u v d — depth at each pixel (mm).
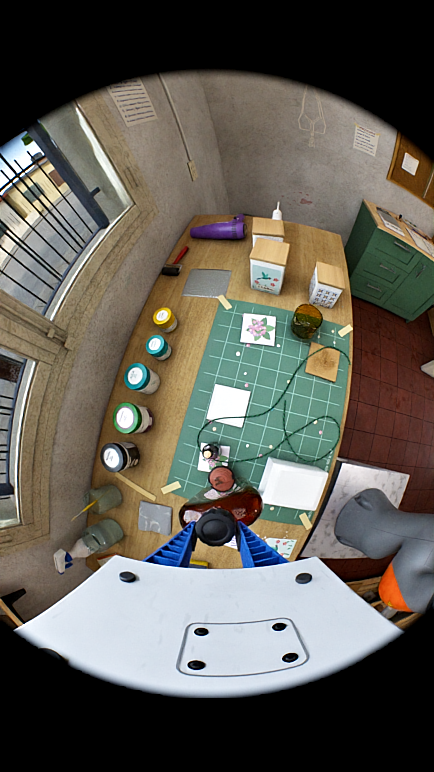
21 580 158
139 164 320
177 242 705
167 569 53
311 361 504
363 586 620
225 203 1084
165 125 247
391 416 1064
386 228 545
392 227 524
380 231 597
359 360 1203
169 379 572
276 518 435
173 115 219
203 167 622
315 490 355
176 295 634
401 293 913
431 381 1009
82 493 522
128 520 499
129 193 357
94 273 392
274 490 373
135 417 465
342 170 501
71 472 472
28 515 274
